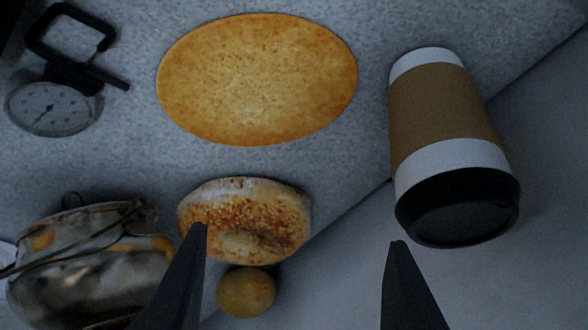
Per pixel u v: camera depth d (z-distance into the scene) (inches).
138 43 15.85
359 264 21.90
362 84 17.59
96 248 18.03
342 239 22.97
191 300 5.13
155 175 20.06
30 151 18.72
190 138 18.81
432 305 5.20
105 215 18.99
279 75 16.90
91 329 18.45
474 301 17.65
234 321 27.39
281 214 20.33
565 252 15.77
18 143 18.40
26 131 17.02
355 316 21.40
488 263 17.60
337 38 16.09
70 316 18.12
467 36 16.47
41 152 18.79
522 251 16.80
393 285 5.66
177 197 21.07
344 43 16.30
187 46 15.87
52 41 15.57
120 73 16.59
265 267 25.16
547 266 16.08
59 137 17.31
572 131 16.47
